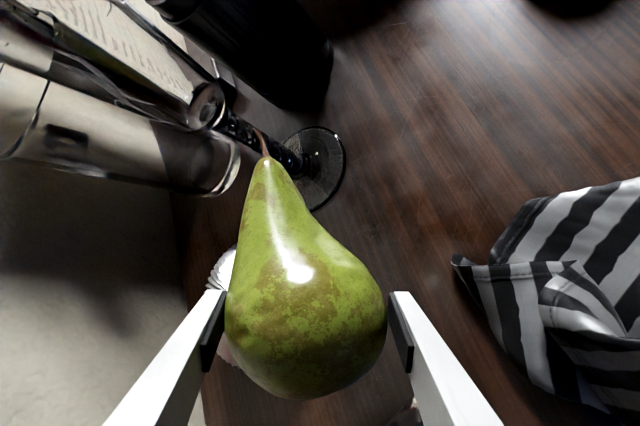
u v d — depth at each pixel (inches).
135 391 3.56
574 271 6.40
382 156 9.53
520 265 6.55
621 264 6.35
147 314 11.80
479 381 7.15
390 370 8.13
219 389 10.64
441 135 8.78
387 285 8.63
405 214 8.80
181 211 13.63
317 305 4.63
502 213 7.64
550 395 6.51
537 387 6.64
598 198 6.74
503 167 7.85
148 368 3.88
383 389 8.11
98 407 9.34
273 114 12.16
